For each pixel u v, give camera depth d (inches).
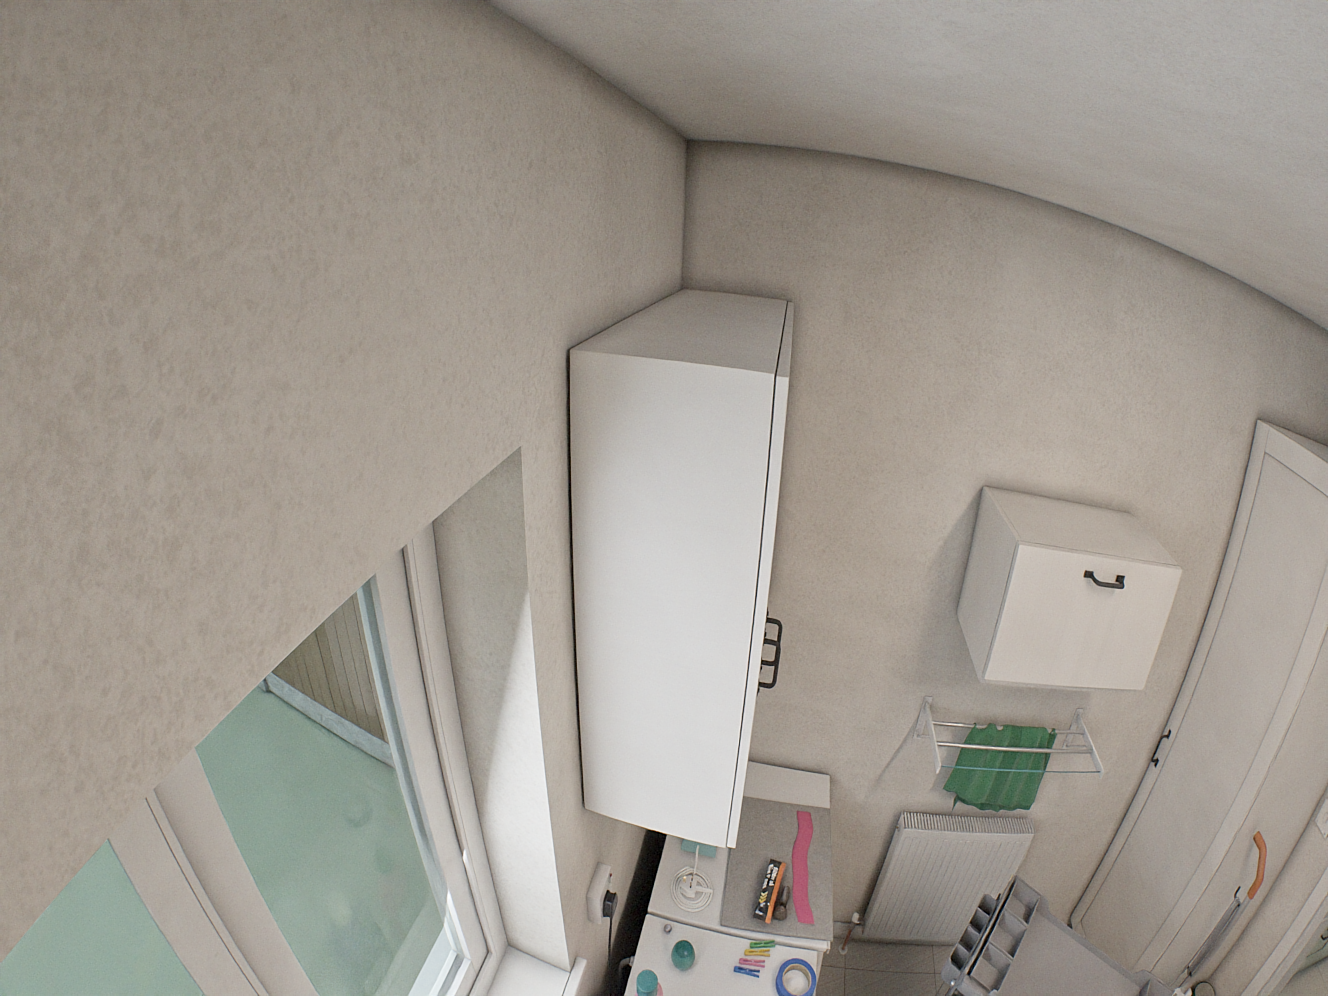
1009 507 51.25
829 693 68.22
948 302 52.26
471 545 28.48
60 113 4.31
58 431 5.42
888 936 74.33
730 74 28.26
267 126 9.64
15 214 3.84
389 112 13.92
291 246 11.23
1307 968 35.97
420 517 18.42
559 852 35.49
